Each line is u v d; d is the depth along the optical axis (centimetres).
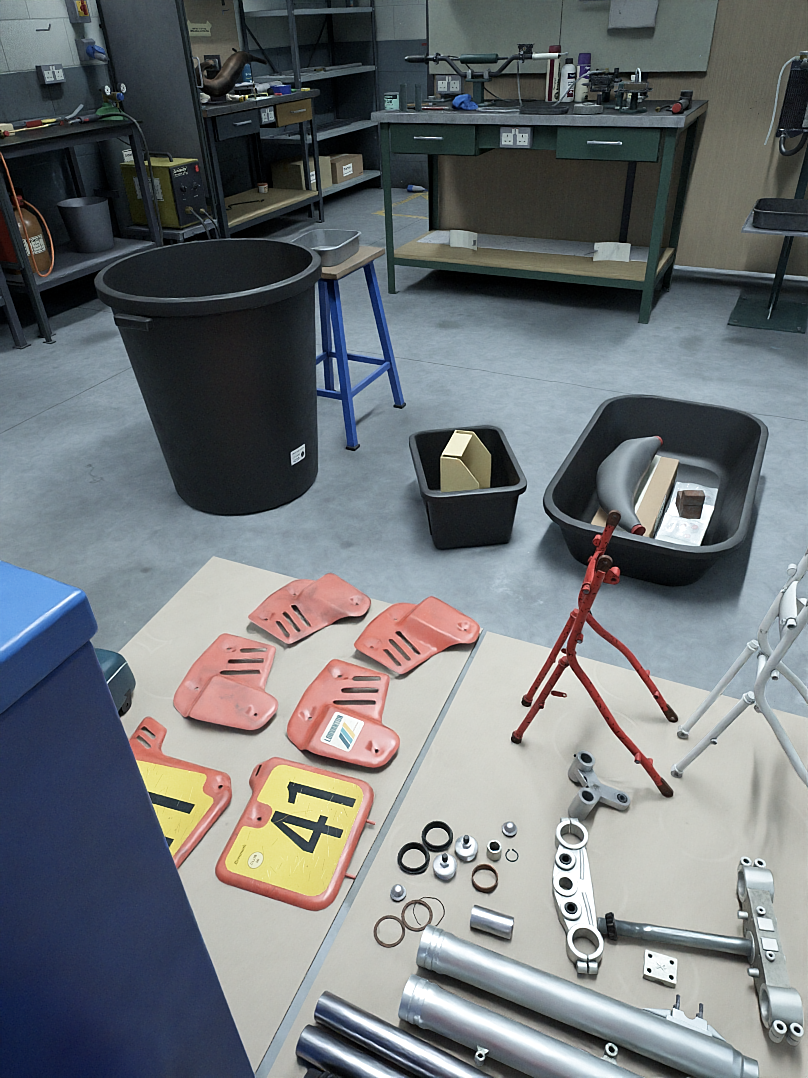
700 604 195.1
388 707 169.8
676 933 123.1
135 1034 36.7
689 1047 107.5
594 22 359.5
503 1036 109.4
